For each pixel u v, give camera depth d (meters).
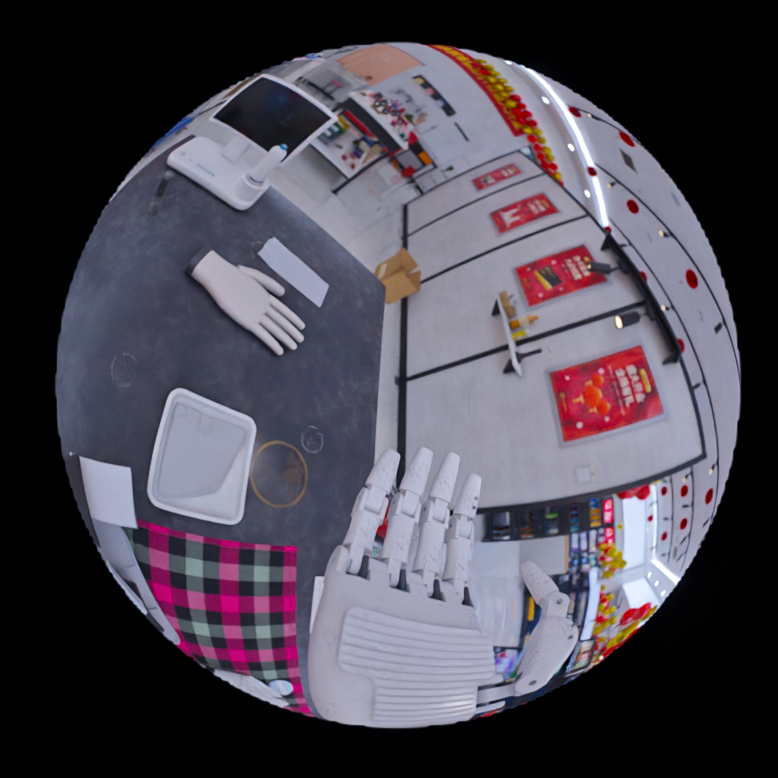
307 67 1.322
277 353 0.419
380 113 1.566
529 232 2.056
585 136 2.436
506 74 1.985
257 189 0.375
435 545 0.130
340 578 0.091
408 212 3.588
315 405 0.469
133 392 0.222
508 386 1.696
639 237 3.023
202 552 0.237
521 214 2.187
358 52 1.667
